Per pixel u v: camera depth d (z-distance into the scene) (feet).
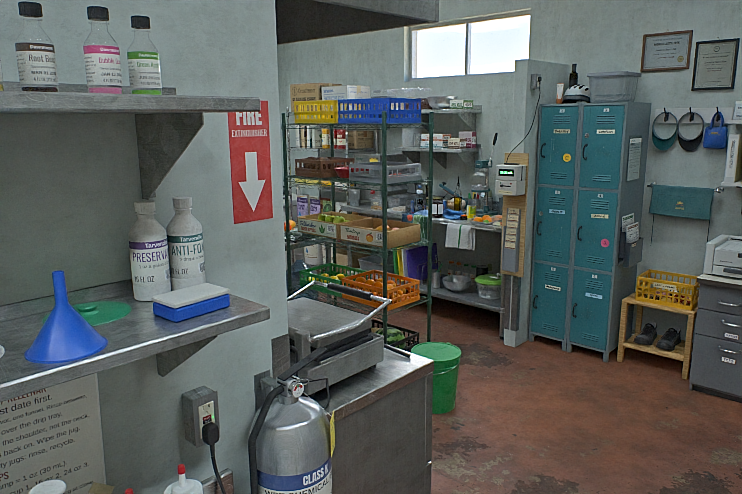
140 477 3.727
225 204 3.917
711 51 12.567
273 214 4.222
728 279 11.512
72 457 3.388
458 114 16.133
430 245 12.022
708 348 11.824
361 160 18.074
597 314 13.628
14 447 3.151
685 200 13.115
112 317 3.034
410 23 5.985
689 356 12.630
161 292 3.339
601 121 12.875
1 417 3.084
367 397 5.785
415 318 16.790
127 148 3.386
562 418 11.151
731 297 11.398
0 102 2.157
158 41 3.435
